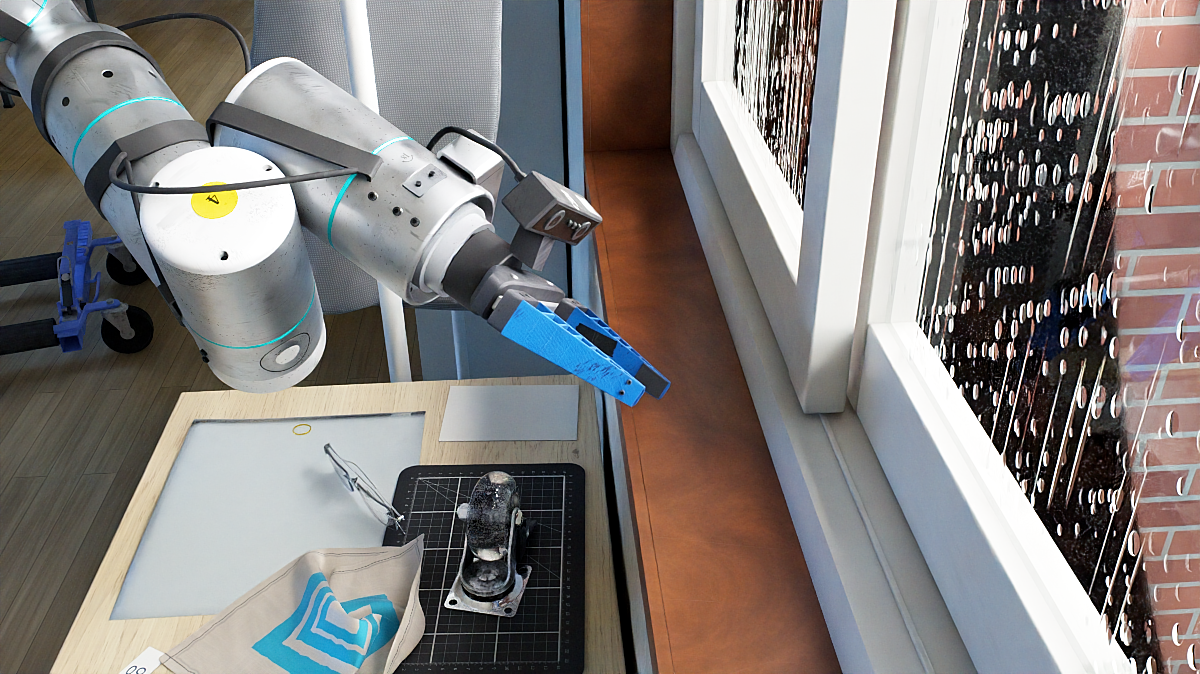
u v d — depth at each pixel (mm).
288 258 747
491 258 743
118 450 2424
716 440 761
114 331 2742
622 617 1025
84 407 2571
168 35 5307
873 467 684
